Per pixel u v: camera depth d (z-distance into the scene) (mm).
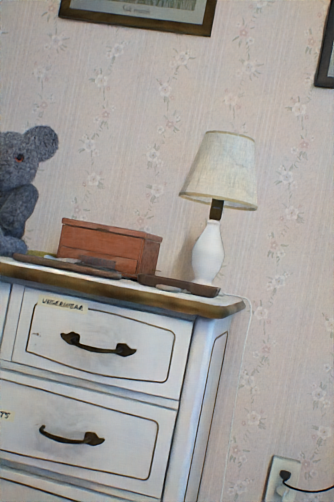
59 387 1283
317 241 1668
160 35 1754
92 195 1766
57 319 1293
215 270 1515
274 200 1689
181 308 1214
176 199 1730
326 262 1662
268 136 1698
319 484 1644
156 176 1741
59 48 1797
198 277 1522
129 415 1258
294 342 1667
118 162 1758
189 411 1239
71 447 1274
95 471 1264
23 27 1816
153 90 1751
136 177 1749
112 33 1775
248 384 1681
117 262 1518
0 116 1817
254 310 1686
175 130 1737
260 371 1678
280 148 1692
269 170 1694
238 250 1699
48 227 1782
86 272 1320
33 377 1301
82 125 1778
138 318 1258
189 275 1716
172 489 1238
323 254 1664
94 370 1269
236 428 1682
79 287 1253
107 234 1530
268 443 1668
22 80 1811
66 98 1789
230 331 1694
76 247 1548
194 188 1479
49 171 1788
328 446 1644
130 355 1257
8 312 1328
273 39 1706
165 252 1729
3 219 1431
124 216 1750
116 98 1766
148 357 1253
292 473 1621
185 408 1240
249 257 1694
